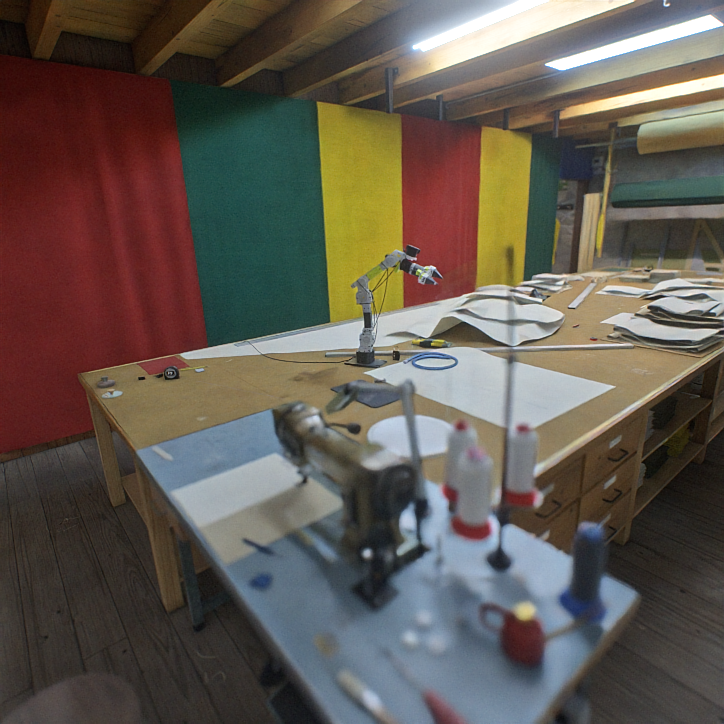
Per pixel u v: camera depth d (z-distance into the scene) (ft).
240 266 13.482
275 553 3.665
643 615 6.164
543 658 2.732
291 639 2.920
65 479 10.071
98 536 8.169
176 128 11.647
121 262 11.442
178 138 11.720
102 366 11.691
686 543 7.452
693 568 6.932
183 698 5.312
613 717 4.940
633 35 9.749
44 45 9.093
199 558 6.879
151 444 5.614
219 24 9.977
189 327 12.861
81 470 10.422
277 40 9.764
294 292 14.807
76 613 6.546
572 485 5.658
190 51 11.477
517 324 10.374
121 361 11.963
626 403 6.271
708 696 5.115
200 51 11.502
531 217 22.424
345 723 2.421
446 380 7.401
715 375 9.167
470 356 8.591
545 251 23.786
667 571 6.894
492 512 3.422
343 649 2.838
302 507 4.258
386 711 2.435
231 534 3.924
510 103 15.615
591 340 9.372
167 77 11.491
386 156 16.075
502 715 2.430
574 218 26.237
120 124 10.857
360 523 3.561
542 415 5.991
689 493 8.748
